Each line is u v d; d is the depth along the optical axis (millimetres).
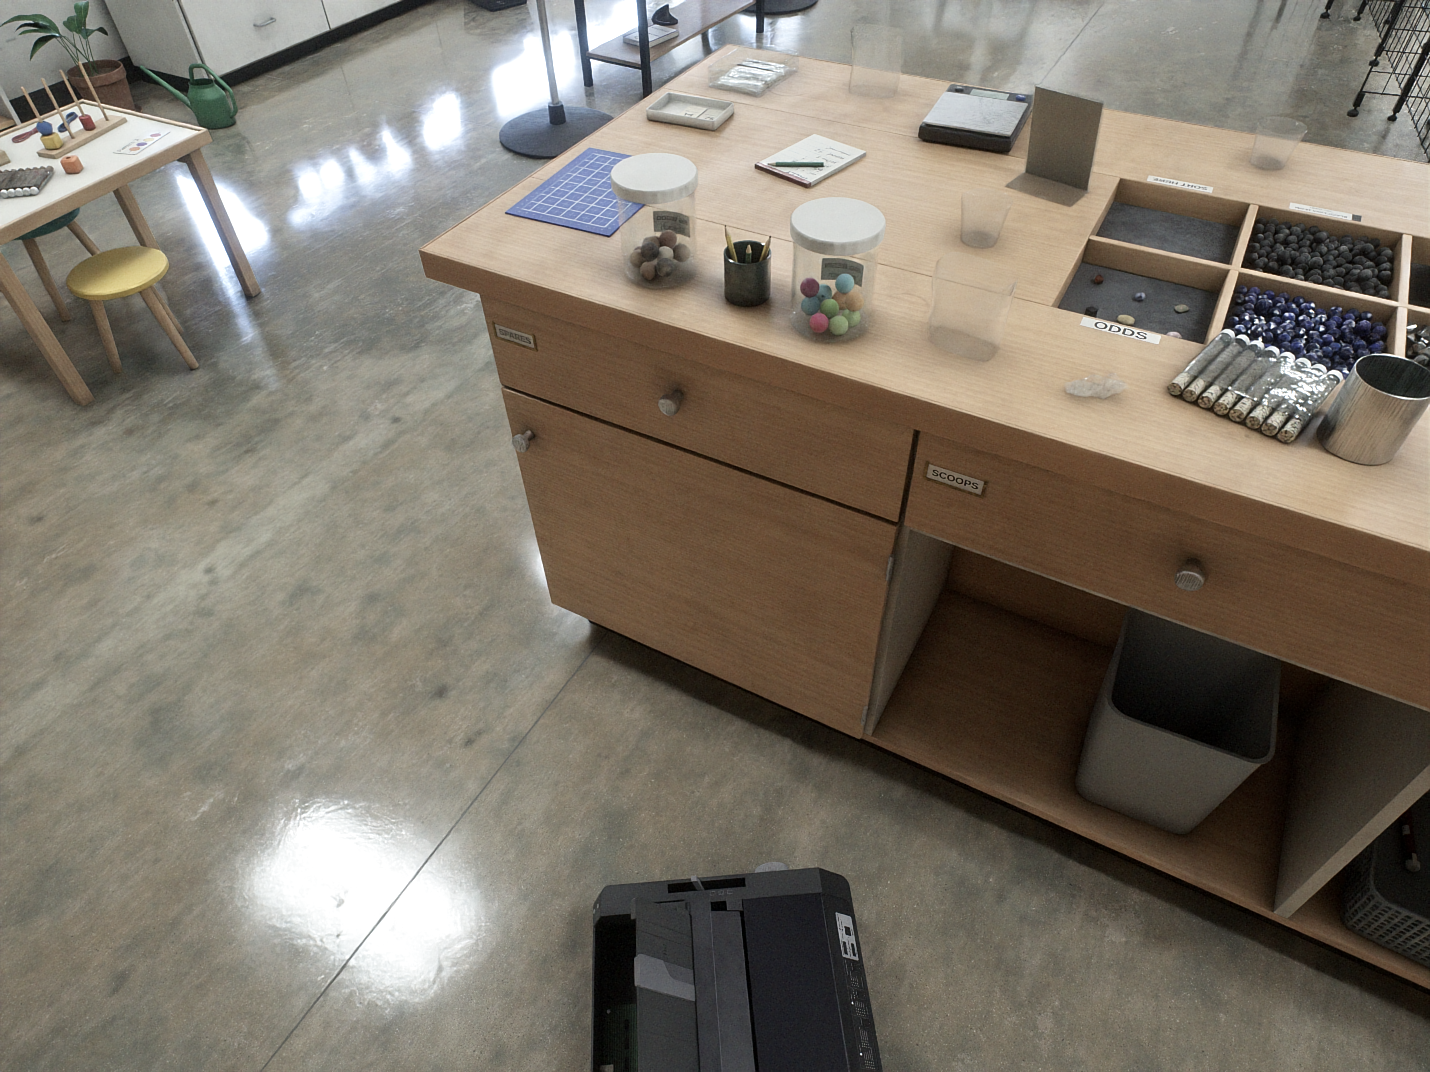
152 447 2390
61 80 3933
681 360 1221
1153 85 3941
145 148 2485
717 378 1210
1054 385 1037
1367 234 1282
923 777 1694
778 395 1177
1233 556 1004
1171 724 1587
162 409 2501
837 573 1347
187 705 1833
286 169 3525
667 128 1544
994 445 1016
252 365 2635
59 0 3829
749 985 1440
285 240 3139
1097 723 1416
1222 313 1133
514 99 3963
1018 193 1360
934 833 1618
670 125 1552
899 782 1688
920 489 1163
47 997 1456
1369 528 875
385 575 2065
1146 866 1558
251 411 2487
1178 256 1228
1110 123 1526
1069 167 1347
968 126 1449
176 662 1907
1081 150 1314
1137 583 1092
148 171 2442
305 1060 1386
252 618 1985
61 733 1793
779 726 1775
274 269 3006
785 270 1220
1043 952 1475
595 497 1523
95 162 2429
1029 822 1629
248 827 1650
